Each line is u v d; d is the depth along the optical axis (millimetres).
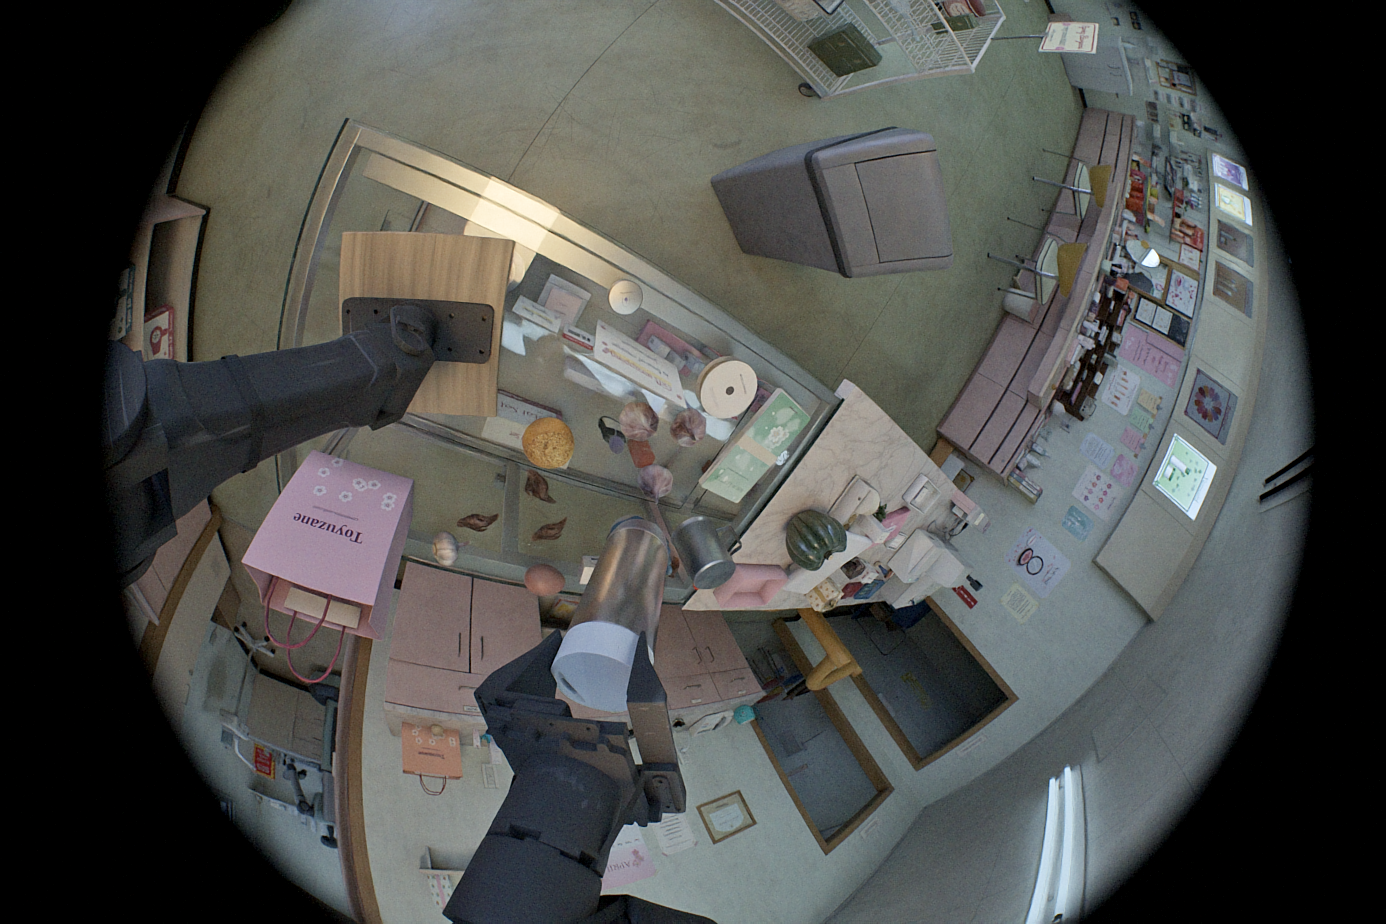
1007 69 1051
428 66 499
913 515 1125
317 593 236
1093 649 1272
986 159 1456
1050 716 1300
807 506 797
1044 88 1177
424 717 766
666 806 144
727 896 786
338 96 373
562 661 196
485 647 1187
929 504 1077
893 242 713
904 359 2067
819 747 3269
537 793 97
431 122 634
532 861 60
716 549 606
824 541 693
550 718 131
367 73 386
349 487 317
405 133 609
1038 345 2054
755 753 1778
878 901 659
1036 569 1897
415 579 1201
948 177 1453
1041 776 818
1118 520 1433
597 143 919
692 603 832
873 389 2086
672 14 687
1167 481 1066
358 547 271
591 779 117
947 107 1184
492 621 1319
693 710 1502
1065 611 1583
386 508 338
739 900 772
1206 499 737
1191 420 928
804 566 714
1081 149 1550
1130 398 1508
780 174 781
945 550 1235
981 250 1855
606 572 283
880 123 1172
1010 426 2152
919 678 3553
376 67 391
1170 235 971
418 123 612
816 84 924
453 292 316
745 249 1283
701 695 1620
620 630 220
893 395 2203
